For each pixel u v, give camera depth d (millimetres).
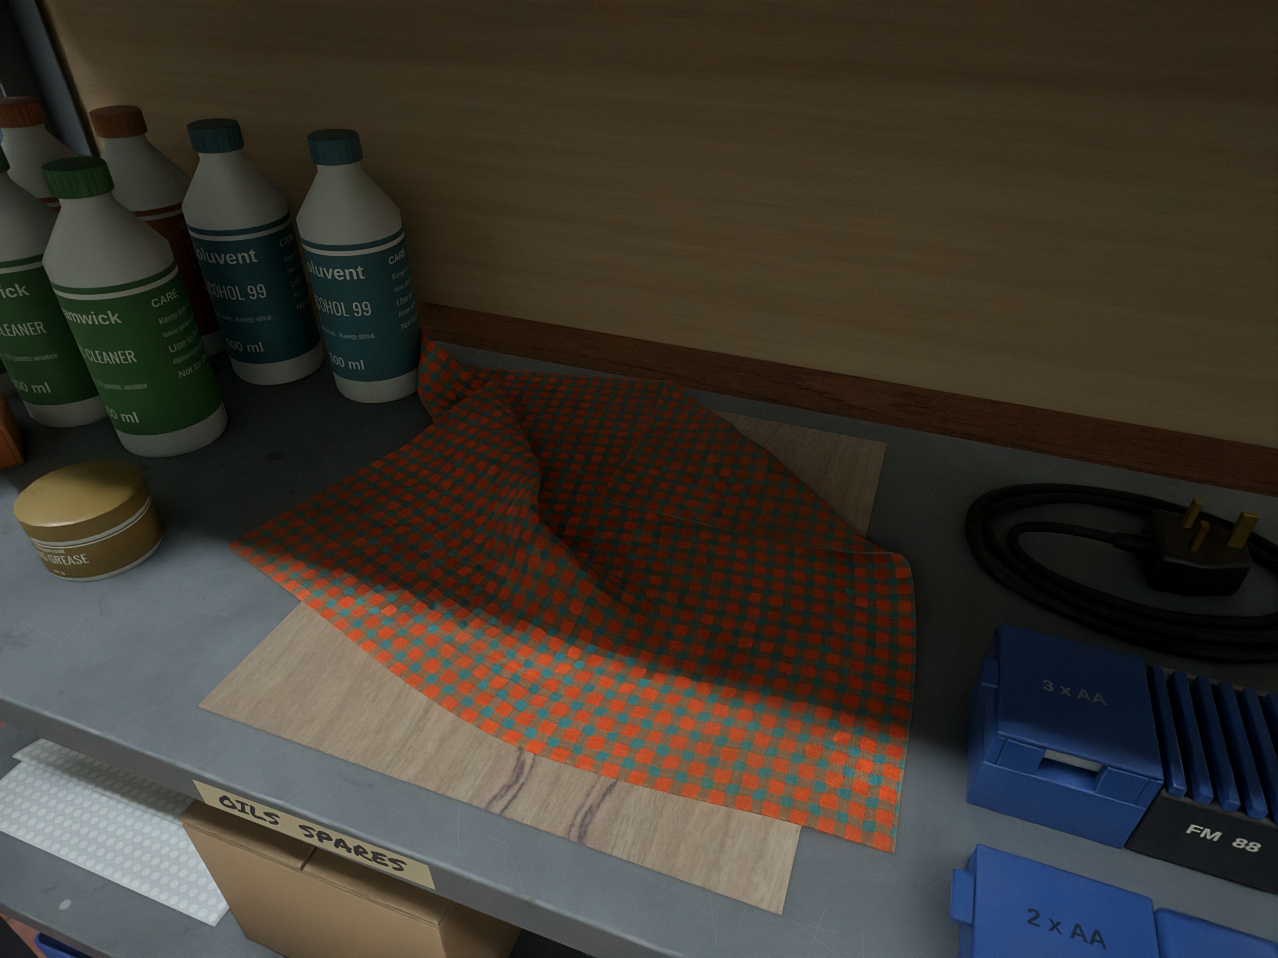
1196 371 525
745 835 343
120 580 465
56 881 677
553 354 760
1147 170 474
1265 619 442
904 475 558
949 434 668
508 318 755
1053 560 488
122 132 591
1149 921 293
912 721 392
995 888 302
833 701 399
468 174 625
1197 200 473
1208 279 494
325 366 675
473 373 665
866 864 334
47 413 586
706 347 637
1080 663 357
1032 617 450
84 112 720
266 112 656
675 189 576
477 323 770
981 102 483
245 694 400
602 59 544
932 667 420
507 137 597
